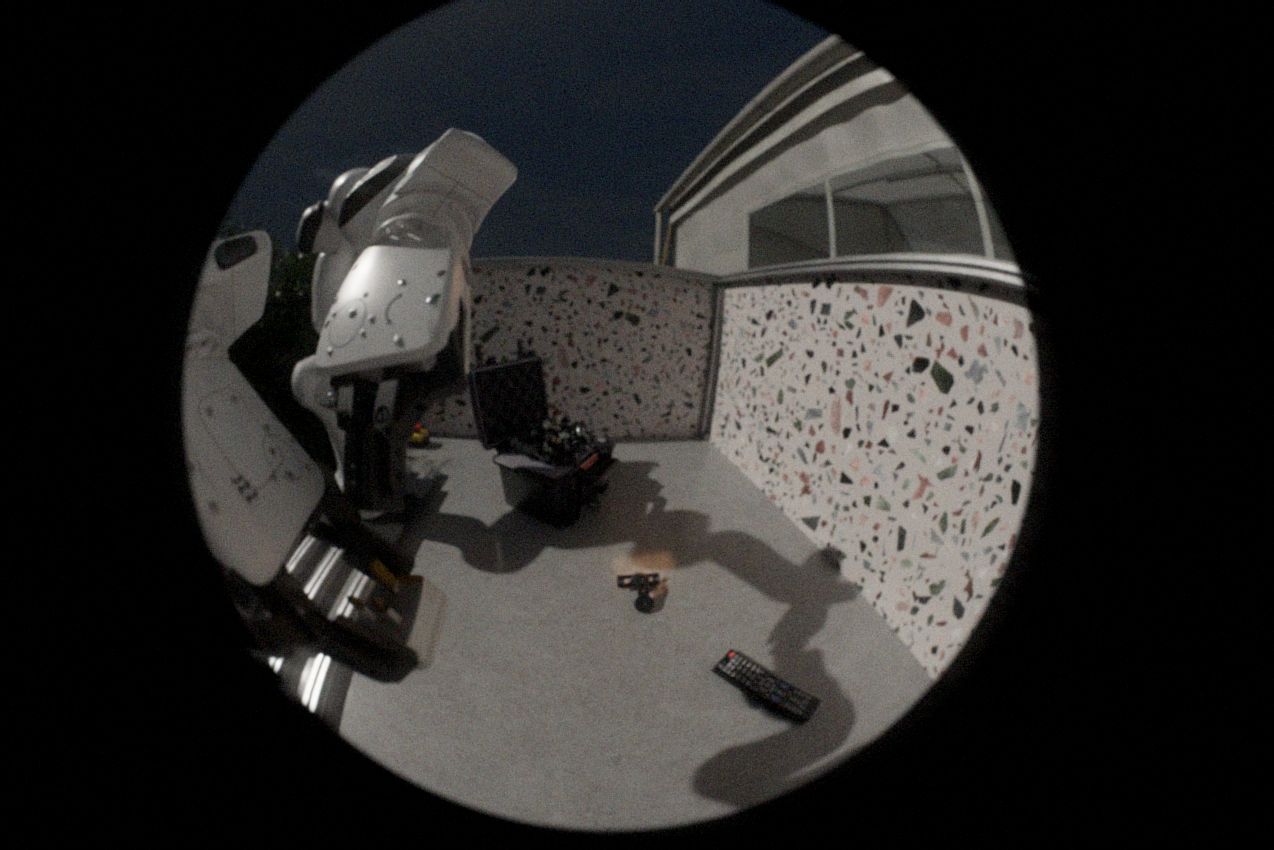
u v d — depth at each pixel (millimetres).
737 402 974
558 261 923
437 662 252
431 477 711
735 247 1089
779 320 730
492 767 105
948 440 231
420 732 118
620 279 995
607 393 1113
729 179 1030
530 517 658
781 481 716
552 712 219
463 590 412
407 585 103
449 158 114
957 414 214
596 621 394
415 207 137
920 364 299
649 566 529
